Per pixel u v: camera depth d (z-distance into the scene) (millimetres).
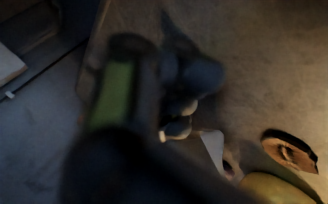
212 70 60
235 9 96
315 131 121
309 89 102
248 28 99
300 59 94
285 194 174
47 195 696
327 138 119
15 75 655
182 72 60
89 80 402
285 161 161
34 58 709
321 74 93
